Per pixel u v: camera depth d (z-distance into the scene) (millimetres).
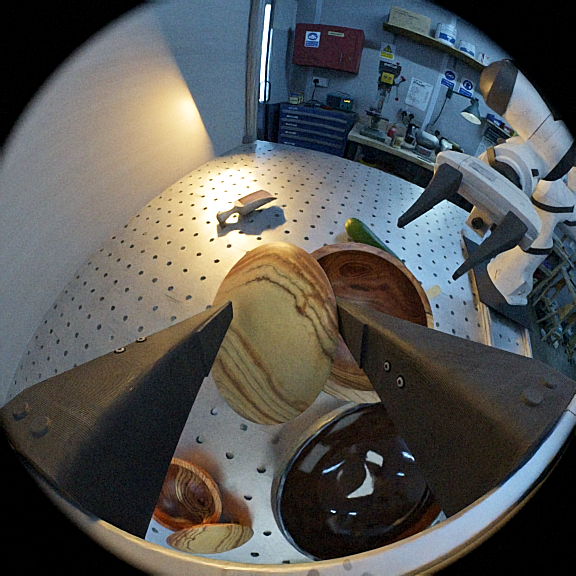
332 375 141
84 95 185
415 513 143
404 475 203
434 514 117
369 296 184
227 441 253
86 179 324
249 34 459
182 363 53
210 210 548
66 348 279
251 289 124
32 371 219
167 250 452
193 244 468
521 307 421
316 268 111
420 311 151
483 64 512
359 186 707
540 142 93
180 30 250
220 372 130
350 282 184
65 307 329
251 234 500
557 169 91
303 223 540
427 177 1792
